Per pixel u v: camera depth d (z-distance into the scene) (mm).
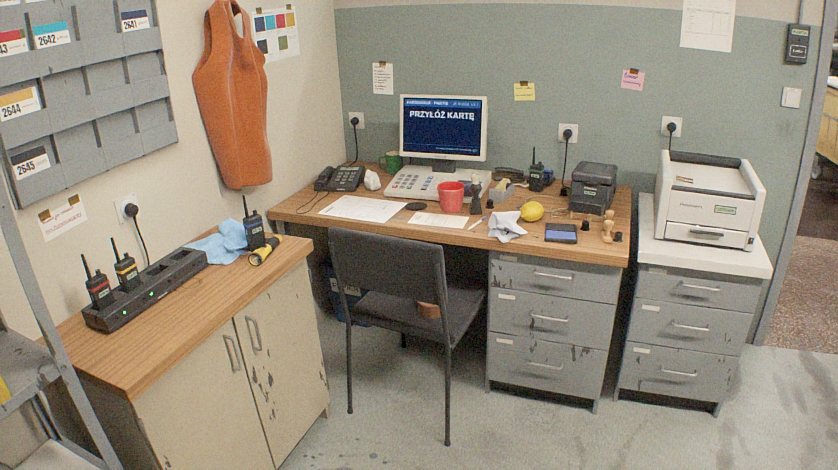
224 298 1374
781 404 1897
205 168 1769
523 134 2311
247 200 2011
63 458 1160
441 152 2209
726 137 1978
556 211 1957
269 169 1908
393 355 2399
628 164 2188
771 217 2027
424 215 1989
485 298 2054
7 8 998
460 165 2488
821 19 1634
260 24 1918
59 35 1146
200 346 1286
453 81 2326
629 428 1897
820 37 1663
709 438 1796
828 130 4013
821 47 1666
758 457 1670
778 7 1688
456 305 1929
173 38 1533
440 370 2290
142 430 1110
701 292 1693
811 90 1759
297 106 2237
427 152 2229
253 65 1734
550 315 1848
